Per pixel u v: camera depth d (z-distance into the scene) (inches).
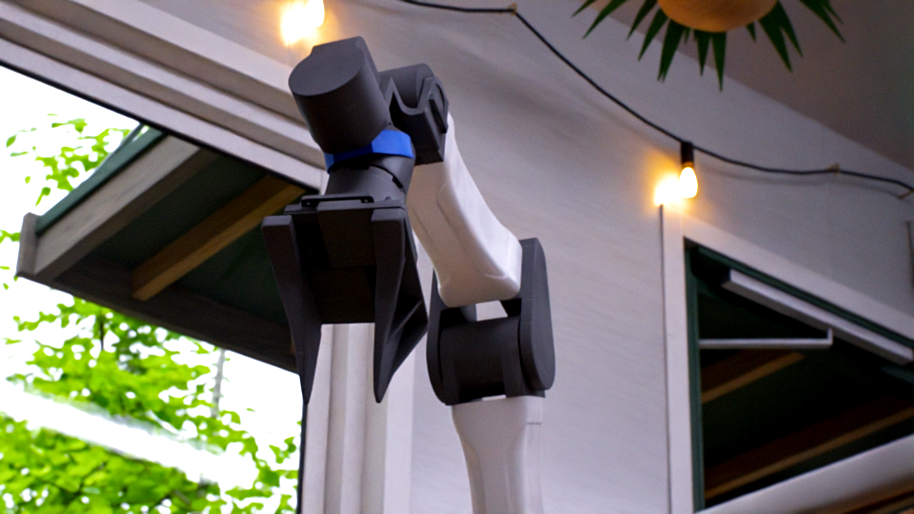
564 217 130.40
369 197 53.74
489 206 126.74
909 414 177.33
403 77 58.77
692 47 143.31
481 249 63.30
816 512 36.73
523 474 63.76
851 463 36.30
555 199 130.53
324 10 124.67
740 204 141.57
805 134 149.22
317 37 123.47
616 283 130.99
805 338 144.22
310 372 54.40
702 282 139.68
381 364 53.28
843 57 143.13
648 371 129.70
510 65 132.78
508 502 63.63
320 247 55.21
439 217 61.93
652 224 135.22
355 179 55.81
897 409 177.44
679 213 136.91
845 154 151.31
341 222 53.81
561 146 132.76
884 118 149.58
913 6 137.31
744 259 139.20
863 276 147.01
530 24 135.49
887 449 35.73
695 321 135.40
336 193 55.66
